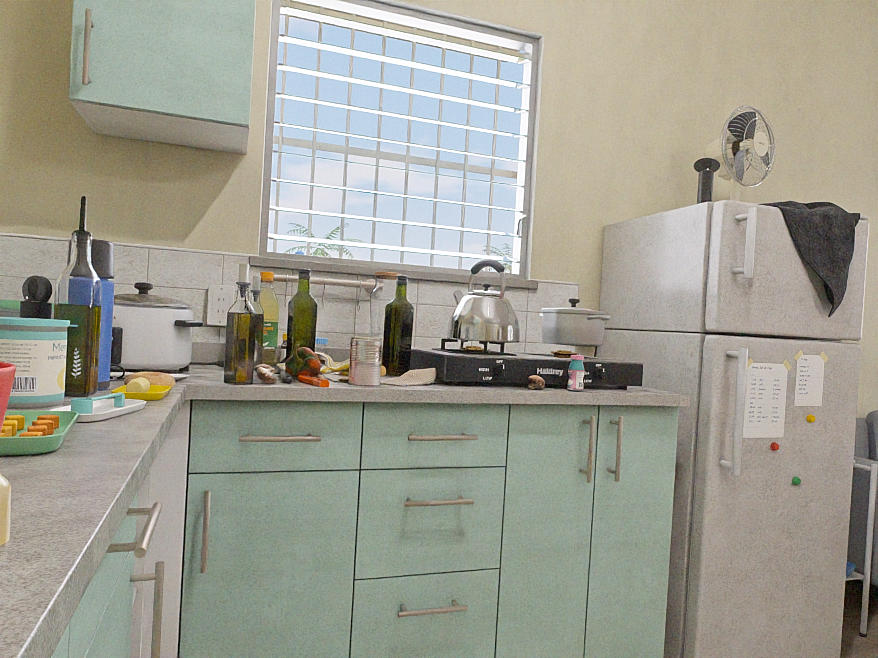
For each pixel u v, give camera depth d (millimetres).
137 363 1372
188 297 1800
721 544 1712
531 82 2170
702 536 1699
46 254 1680
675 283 1851
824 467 1829
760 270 1726
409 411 1447
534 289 2164
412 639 1467
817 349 1805
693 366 1762
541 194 2163
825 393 1821
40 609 302
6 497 381
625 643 1666
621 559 1653
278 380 1435
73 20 1424
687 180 2364
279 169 2098
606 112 2238
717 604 1715
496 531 1530
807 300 1787
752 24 2441
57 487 504
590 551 1622
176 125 1586
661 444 1683
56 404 899
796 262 1768
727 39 2404
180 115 1509
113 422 799
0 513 376
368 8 1981
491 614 1533
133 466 584
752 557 1750
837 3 2583
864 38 2639
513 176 2395
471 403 1497
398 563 1450
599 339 1743
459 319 1625
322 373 1581
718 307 1688
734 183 2102
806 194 2561
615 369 1682
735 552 1730
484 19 2073
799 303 1777
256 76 1843
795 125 2530
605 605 1641
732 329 1702
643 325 1985
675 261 1856
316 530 1385
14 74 1644
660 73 2308
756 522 1751
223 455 1315
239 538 1331
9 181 1648
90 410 810
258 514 1343
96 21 1440
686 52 2343
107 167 1723
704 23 2366
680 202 2356
